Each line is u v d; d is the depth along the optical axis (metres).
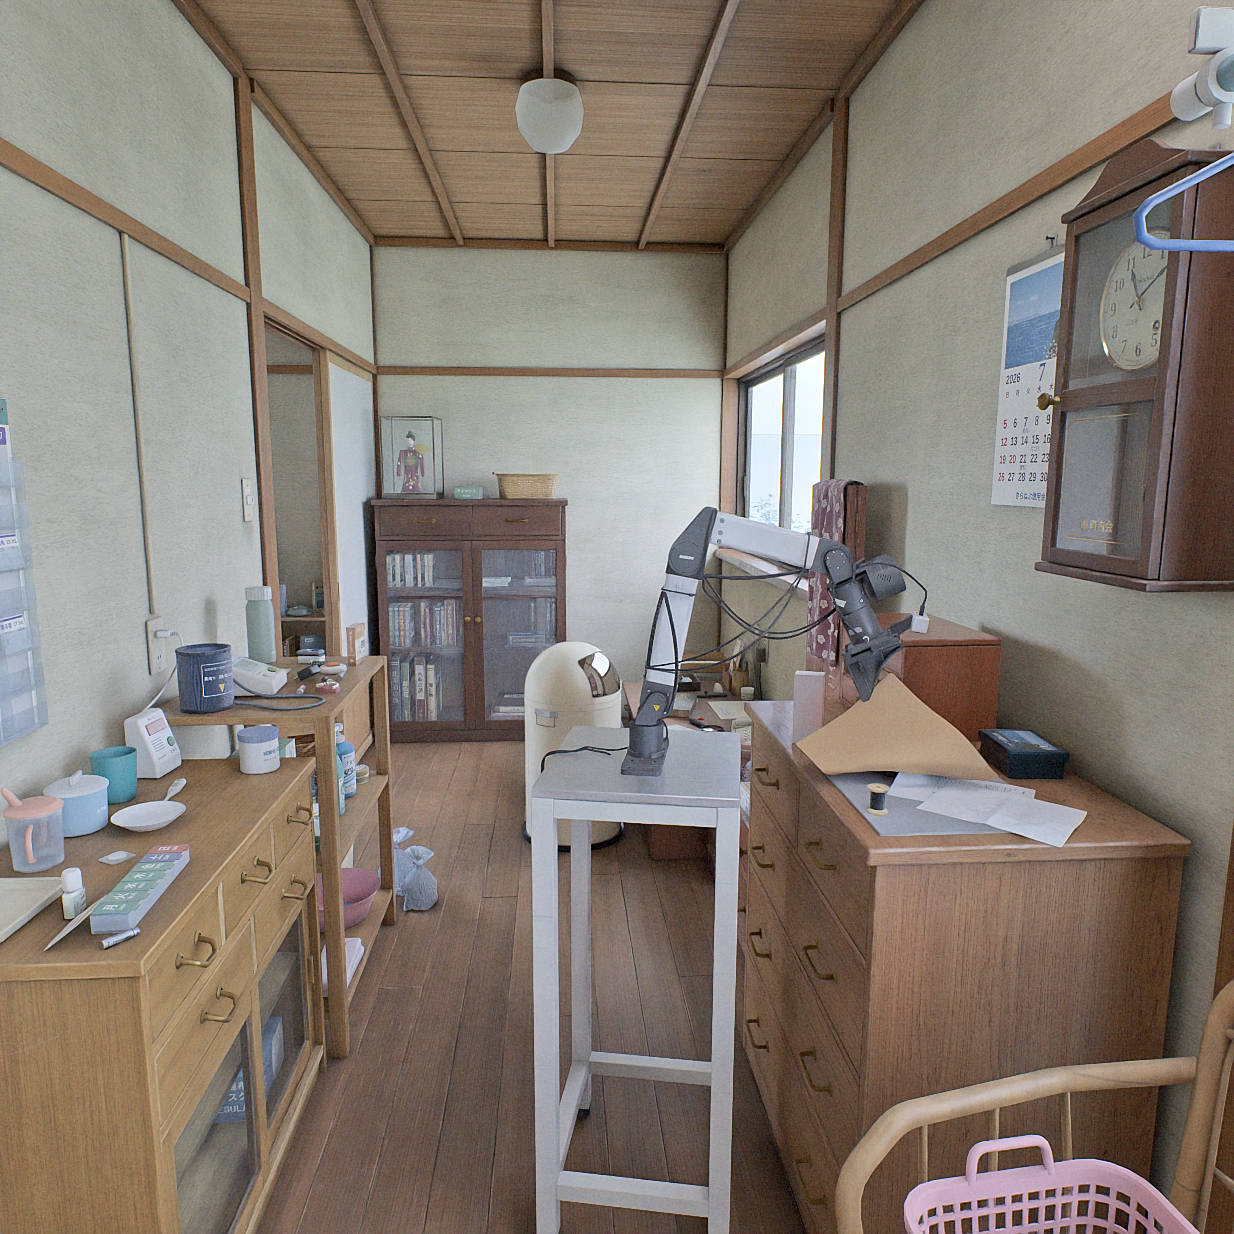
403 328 4.694
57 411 1.706
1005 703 1.847
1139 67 1.409
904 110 2.352
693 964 2.527
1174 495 1.186
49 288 1.682
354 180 3.721
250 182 2.756
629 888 2.991
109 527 1.901
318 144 3.317
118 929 1.213
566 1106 1.763
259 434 2.823
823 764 1.481
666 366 4.821
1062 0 1.621
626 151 3.378
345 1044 2.110
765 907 1.914
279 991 1.861
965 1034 1.297
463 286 4.682
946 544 2.120
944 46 2.110
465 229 4.457
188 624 2.305
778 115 3.031
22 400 1.594
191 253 2.312
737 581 4.570
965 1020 1.293
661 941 2.651
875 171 2.568
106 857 1.445
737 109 2.983
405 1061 2.105
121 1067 1.172
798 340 3.480
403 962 2.533
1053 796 1.435
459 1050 2.146
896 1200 1.332
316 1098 1.979
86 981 1.150
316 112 3.018
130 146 2.009
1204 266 1.142
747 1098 1.984
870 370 2.621
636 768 1.530
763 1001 1.939
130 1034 1.166
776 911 1.817
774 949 1.836
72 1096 1.173
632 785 1.475
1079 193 1.573
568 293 4.725
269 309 2.940
